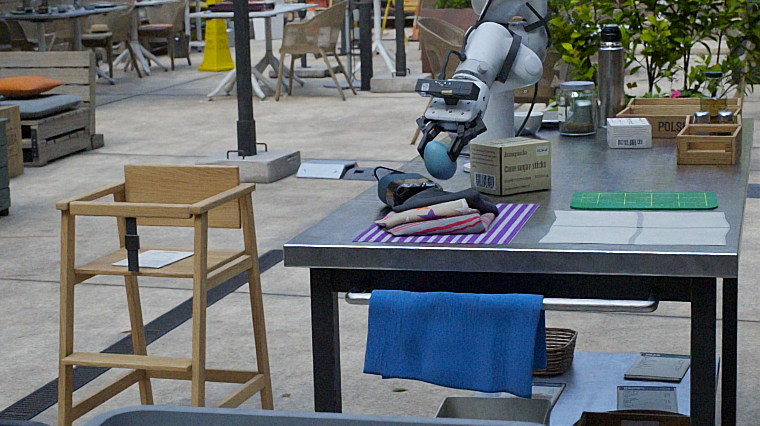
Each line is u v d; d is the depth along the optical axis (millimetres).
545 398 3994
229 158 9404
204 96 14230
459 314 2599
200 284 4267
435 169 3027
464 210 2791
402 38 14207
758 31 8788
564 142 3900
